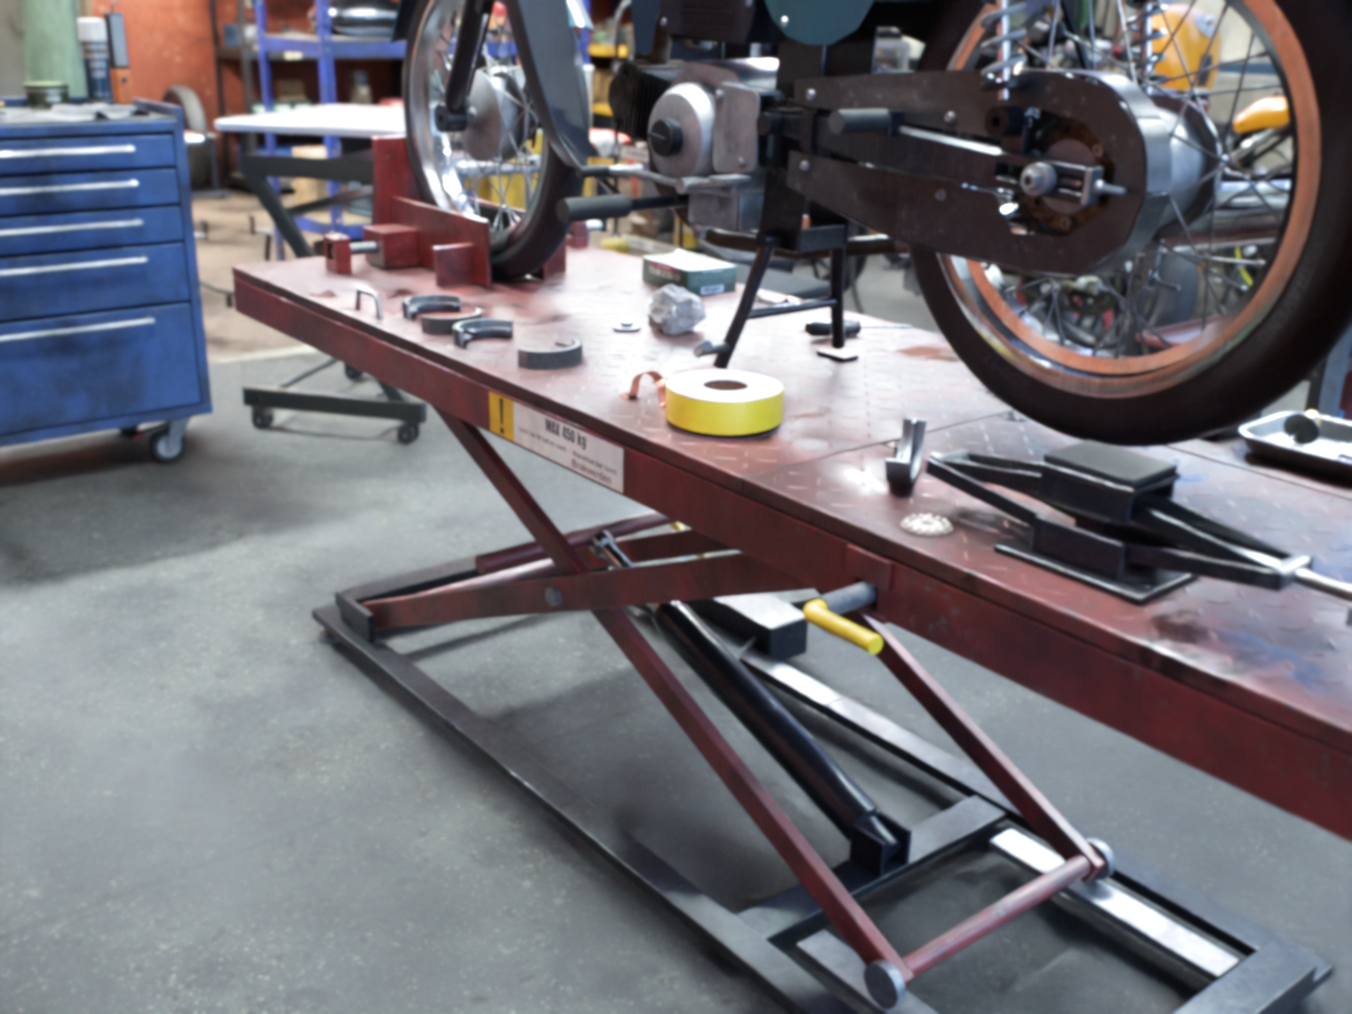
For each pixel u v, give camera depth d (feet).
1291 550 4.099
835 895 5.424
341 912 5.968
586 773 7.084
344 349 6.969
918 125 4.976
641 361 6.069
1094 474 3.755
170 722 7.486
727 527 4.738
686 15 5.574
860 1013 5.440
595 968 5.658
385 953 5.719
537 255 7.285
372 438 12.360
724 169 5.517
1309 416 4.975
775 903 5.863
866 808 6.142
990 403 5.545
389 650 8.006
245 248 21.389
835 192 5.097
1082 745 7.463
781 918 5.767
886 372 5.978
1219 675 3.314
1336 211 3.844
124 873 6.198
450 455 11.949
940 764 6.932
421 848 6.429
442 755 7.221
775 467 4.720
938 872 6.338
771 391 5.076
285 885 6.140
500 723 7.553
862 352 6.315
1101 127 4.155
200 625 8.639
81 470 11.369
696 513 4.864
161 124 10.586
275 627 8.635
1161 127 4.115
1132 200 4.122
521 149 7.473
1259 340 4.109
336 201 12.719
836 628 3.982
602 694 7.894
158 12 25.985
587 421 5.305
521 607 6.684
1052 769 7.220
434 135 7.973
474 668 8.165
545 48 6.294
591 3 31.840
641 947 5.790
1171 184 4.149
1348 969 5.754
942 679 8.161
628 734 7.470
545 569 8.955
